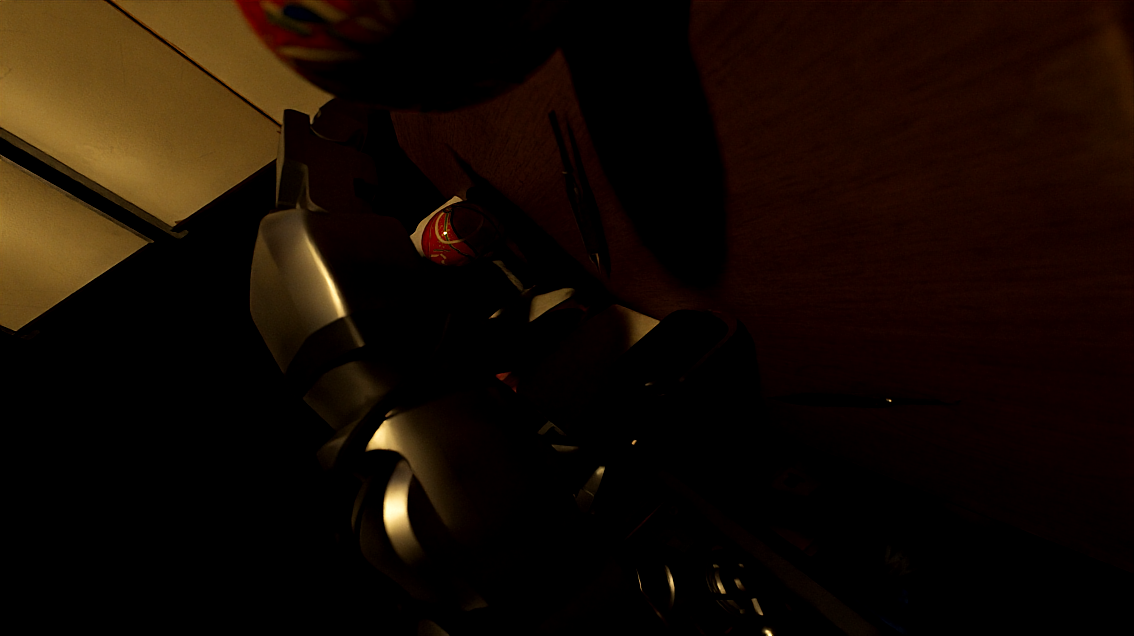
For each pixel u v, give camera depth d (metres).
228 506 2.249
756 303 0.155
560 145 0.128
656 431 0.309
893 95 0.063
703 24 0.071
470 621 0.084
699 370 0.313
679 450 0.282
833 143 0.077
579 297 0.295
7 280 0.188
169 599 1.629
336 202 0.114
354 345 0.095
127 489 1.965
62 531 1.618
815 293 0.125
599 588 0.101
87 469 1.932
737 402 0.292
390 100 0.061
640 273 0.200
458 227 0.214
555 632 0.088
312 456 1.485
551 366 0.247
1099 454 0.112
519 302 0.317
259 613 1.736
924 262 0.089
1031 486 0.154
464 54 0.055
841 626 1.071
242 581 1.892
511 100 0.130
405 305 0.109
